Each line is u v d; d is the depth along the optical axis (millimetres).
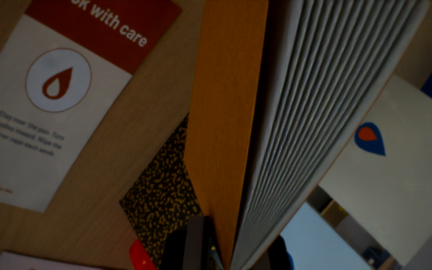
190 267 91
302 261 275
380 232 206
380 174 219
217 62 142
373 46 91
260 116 96
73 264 348
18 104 220
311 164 91
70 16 207
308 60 88
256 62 85
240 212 93
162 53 267
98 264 372
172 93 296
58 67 223
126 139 296
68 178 283
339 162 239
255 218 89
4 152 233
